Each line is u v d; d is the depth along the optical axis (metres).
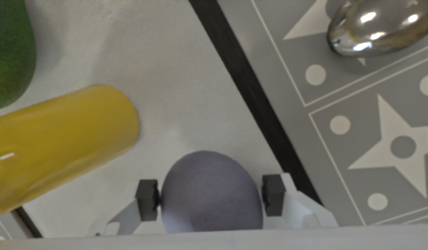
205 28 0.174
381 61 0.153
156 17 0.177
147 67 0.187
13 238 0.250
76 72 0.199
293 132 0.173
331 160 0.172
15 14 0.170
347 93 0.161
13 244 0.111
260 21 0.161
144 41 0.183
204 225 0.138
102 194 0.221
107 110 0.169
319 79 0.162
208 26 0.173
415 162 0.162
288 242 0.107
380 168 0.167
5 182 0.107
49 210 0.237
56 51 0.199
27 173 0.115
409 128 0.158
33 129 0.124
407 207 0.169
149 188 0.150
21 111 0.133
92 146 0.152
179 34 0.176
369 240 0.106
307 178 0.183
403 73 0.152
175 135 0.195
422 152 0.160
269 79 0.168
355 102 0.161
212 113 0.185
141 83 0.190
